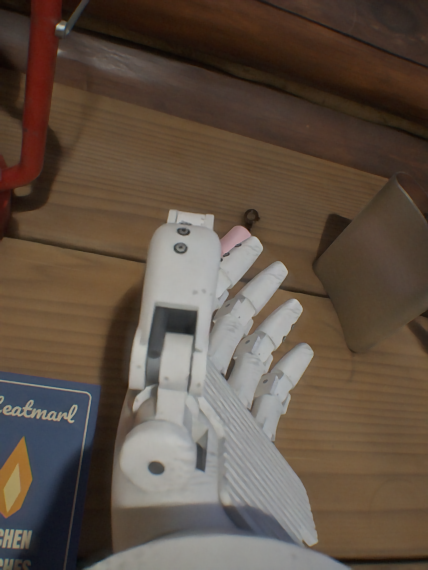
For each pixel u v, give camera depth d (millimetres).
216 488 116
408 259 346
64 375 311
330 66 470
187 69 509
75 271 352
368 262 382
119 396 317
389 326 367
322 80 494
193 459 111
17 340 311
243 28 434
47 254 351
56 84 444
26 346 311
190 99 515
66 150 408
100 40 482
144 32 460
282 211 465
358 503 338
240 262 232
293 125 551
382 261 369
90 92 455
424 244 333
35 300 330
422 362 429
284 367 239
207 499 111
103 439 299
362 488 345
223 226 427
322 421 362
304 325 403
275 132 548
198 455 122
